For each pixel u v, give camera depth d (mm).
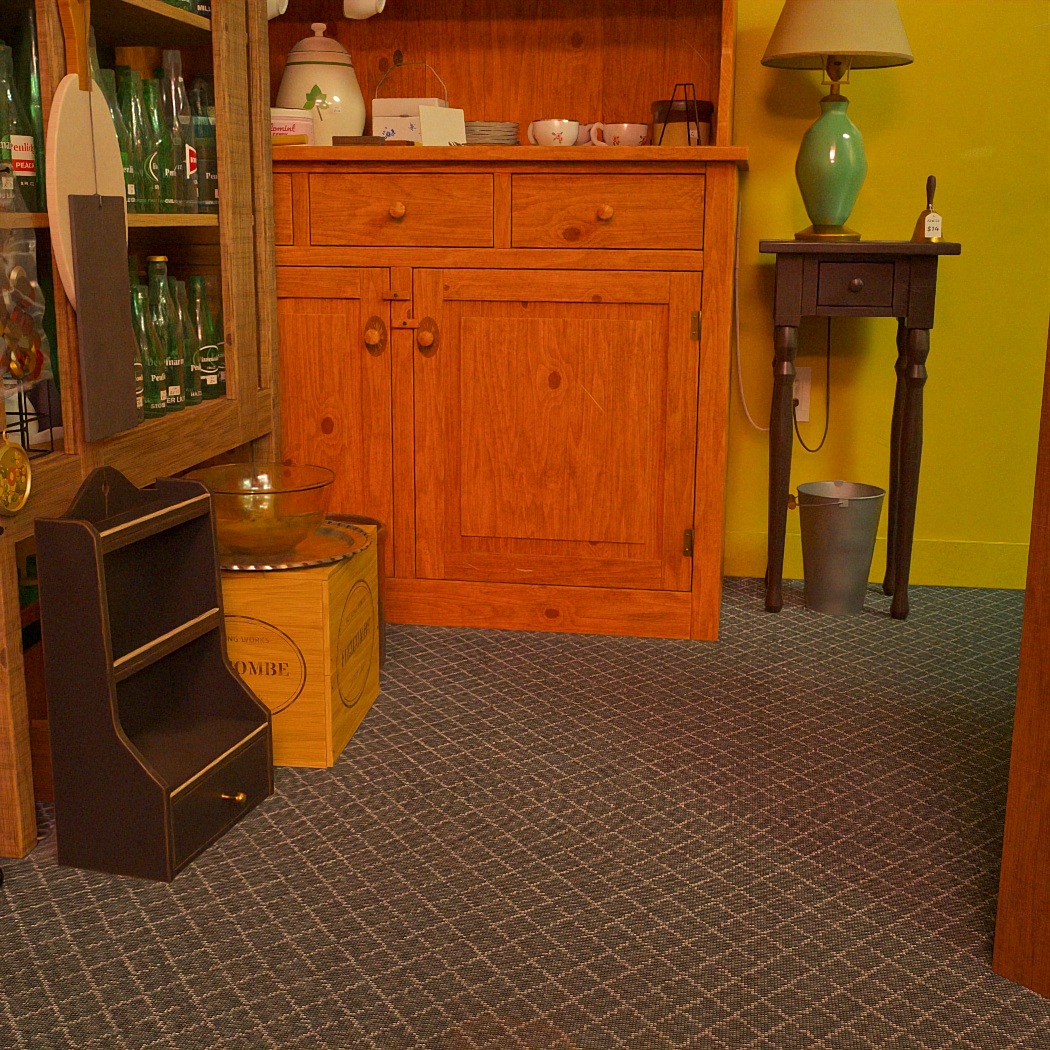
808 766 1955
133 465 1915
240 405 2304
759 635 2570
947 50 2709
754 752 2005
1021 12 2674
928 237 2497
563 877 1620
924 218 2502
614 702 2208
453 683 2292
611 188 2391
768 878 1621
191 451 2113
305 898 1566
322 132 2726
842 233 2596
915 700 2227
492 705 2190
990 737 2070
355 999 1364
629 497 2504
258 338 2436
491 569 2573
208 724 1808
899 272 2536
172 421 2045
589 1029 1317
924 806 1824
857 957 1449
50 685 1588
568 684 2292
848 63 2702
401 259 2477
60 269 1660
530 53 2813
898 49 2479
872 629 2613
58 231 1639
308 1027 1316
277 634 1900
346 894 1576
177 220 2073
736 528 2978
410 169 2440
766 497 2954
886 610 2741
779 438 2633
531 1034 1308
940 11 2696
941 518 2904
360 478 2583
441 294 2478
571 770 1935
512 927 1505
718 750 2012
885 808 1817
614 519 2517
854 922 1521
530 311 2466
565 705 2193
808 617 2688
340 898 1566
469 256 2456
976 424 2852
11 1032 1304
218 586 1798
